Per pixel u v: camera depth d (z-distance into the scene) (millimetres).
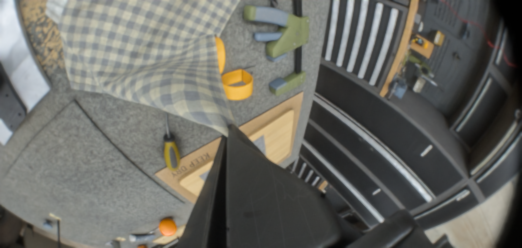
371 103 1054
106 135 225
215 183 53
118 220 359
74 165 196
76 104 158
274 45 293
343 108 1352
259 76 358
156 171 351
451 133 587
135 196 348
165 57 196
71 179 201
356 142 1366
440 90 691
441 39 503
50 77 110
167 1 151
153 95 102
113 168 263
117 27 133
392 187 1086
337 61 1144
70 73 129
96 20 110
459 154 461
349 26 898
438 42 500
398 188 1018
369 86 1006
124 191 316
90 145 206
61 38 96
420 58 775
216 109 93
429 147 663
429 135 647
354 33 900
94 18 106
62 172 180
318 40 391
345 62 1106
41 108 114
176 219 566
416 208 828
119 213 345
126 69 169
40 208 148
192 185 445
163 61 188
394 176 1041
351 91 1188
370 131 1165
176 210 520
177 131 321
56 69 113
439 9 387
